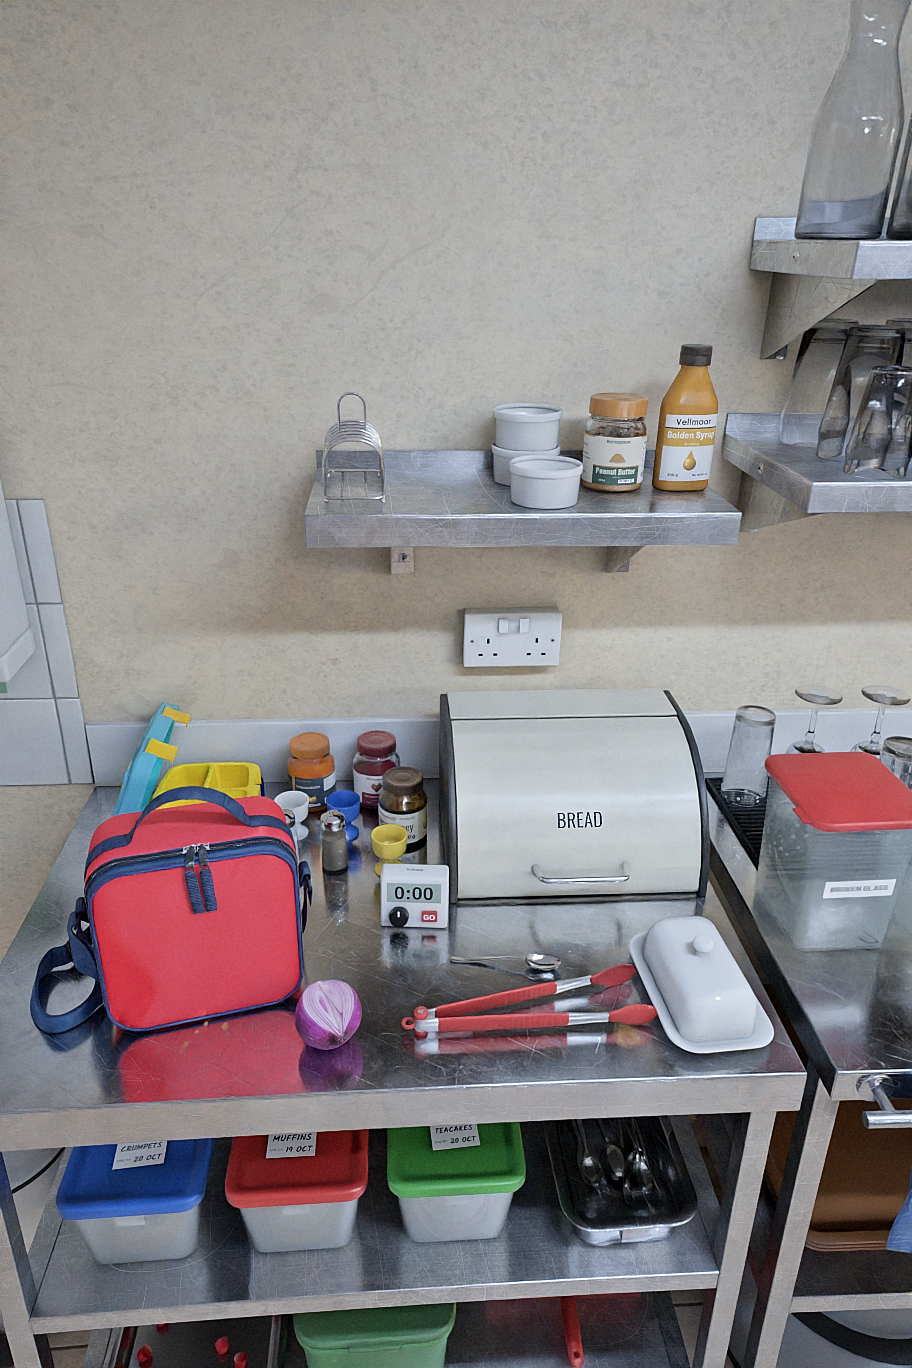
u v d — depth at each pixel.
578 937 1.180
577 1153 1.318
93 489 1.297
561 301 1.234
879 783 1.145
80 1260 1.192
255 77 1.108
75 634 1.385
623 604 1.424
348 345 1.239
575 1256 1.202
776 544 1.400
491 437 1.303
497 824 1.223
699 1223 1.245
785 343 1.198
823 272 1.023
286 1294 1.156
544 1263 1.194
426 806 1.344
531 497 1.120
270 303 1.211
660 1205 1.264
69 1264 1.188
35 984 1.063
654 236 1.209
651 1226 1.171
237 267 1.191
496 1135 1.209
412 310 1.226
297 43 1.097
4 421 1.251
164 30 1.084
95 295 1.194
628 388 1.287
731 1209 1.141
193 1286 1.164
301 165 1.148
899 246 0.952
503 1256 1.201
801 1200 1.138
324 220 1.175
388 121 1.135
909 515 1.395
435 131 1.143
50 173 1.136
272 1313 1.162
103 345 1.219
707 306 1.249
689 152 1.172
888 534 1.405
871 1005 1.087
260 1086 0.970
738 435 1.295
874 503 1.066
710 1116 1.459
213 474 1.299
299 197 1.163
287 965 1.048
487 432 1.299
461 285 1.217
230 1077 0.980
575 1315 1.420
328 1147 1.190
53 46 1.084
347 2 1.084
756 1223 1.306
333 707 1.466
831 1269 1.253
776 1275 1.196
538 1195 1.275
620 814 1.235
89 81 1.100
